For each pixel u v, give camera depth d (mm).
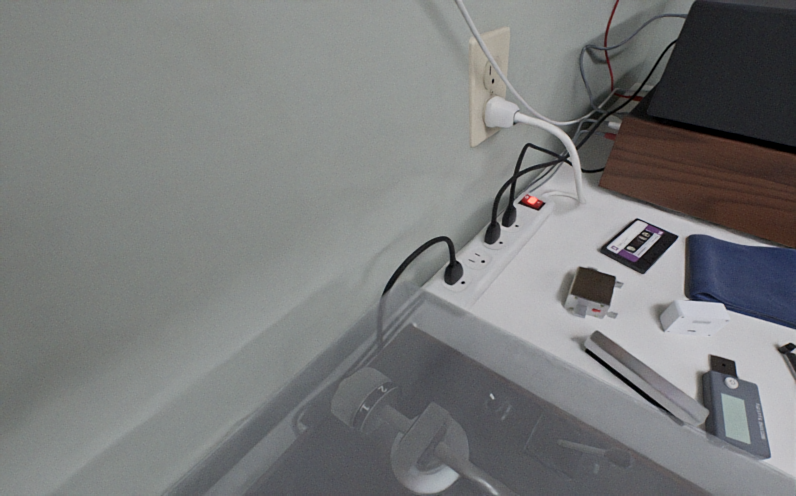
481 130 372
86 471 189
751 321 374
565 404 306
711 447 283
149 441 213
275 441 281
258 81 173
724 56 350
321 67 197
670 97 400
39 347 149
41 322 145
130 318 173
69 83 122
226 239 196
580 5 448
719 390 301
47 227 134
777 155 382
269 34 167
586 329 363
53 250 138
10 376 145
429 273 436
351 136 236
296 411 298
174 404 216
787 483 265
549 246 454
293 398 317
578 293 362
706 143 412
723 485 264
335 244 271
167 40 138
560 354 341
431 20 249
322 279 277
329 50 196
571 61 511
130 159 146
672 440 286
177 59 144
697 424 271
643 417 299
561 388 316
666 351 346
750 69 347
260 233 212
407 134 283
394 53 235
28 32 111
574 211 510
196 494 269
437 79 283
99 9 120
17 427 155
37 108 119
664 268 429
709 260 416
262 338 252
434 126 308
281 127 193
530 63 406
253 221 205
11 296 134
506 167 488
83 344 162
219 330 219
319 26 185
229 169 180
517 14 337
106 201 145
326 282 283
